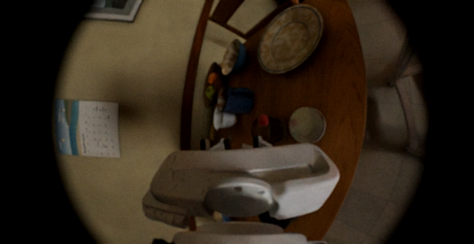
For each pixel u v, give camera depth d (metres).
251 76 0.357
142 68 0.427
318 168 0.085
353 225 0.404
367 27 0.383
